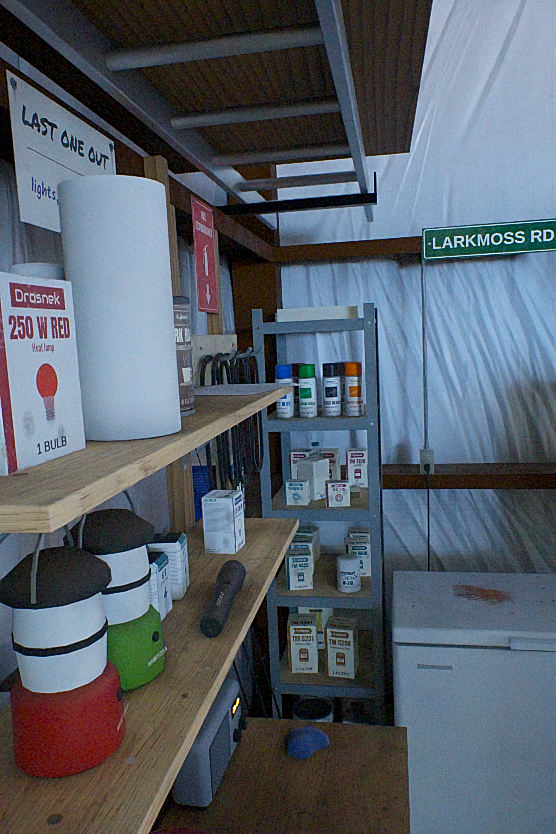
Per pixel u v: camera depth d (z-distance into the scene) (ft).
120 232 2.205
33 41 3.369
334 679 8.238
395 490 9.946
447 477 9.084
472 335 9.401
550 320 9.178
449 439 9.700
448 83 8.985
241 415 3.183
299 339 9.849
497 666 6.962
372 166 9.324
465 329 9.390
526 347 9.285
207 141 5.173
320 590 8.152
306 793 4.362
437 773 7.250
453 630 6.996
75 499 1.524
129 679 2.568
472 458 9.736
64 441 2.039
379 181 9.341
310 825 4.076
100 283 2.218
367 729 5.035
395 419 9.768
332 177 6.095
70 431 2.075
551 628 6.910
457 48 8.903
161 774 2.079
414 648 7.099
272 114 4.200
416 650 7.098
